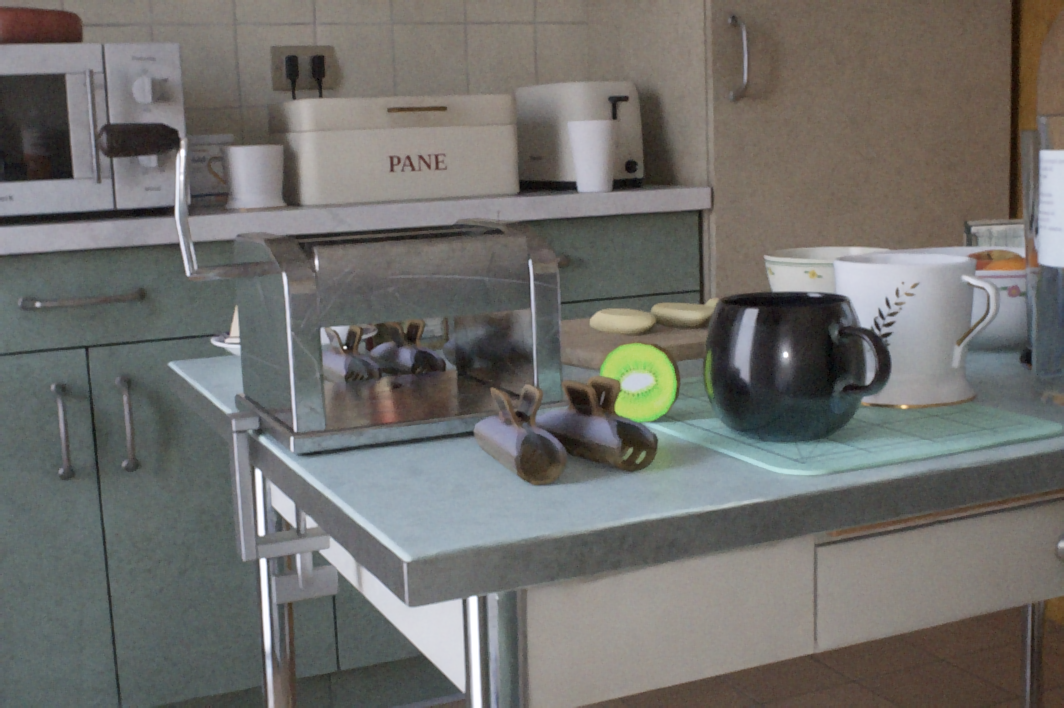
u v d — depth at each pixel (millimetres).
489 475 813
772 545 834
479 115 2273
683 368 1154
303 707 2283
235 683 2161
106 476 2035
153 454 2060
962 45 2556
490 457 859
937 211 2581
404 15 2596
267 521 1262
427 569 666
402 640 2271
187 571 2105
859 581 865
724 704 2339
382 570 697
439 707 2370
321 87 2519
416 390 1009
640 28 2547
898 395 945
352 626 2231
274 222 2056
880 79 2488
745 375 838
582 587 782
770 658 845
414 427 901
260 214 2046
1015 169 2678
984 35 2575
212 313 2070
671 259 2389
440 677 2381
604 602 789
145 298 2026
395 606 929
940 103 2552
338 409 948
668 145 2496
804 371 827
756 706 2326
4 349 1952
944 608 898
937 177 2571
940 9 2524
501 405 816
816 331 829
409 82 2617
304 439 871
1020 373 1075
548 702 783
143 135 919
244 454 946
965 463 803
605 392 836
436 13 2621
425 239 901
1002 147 2628
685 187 2377
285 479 879
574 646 785
